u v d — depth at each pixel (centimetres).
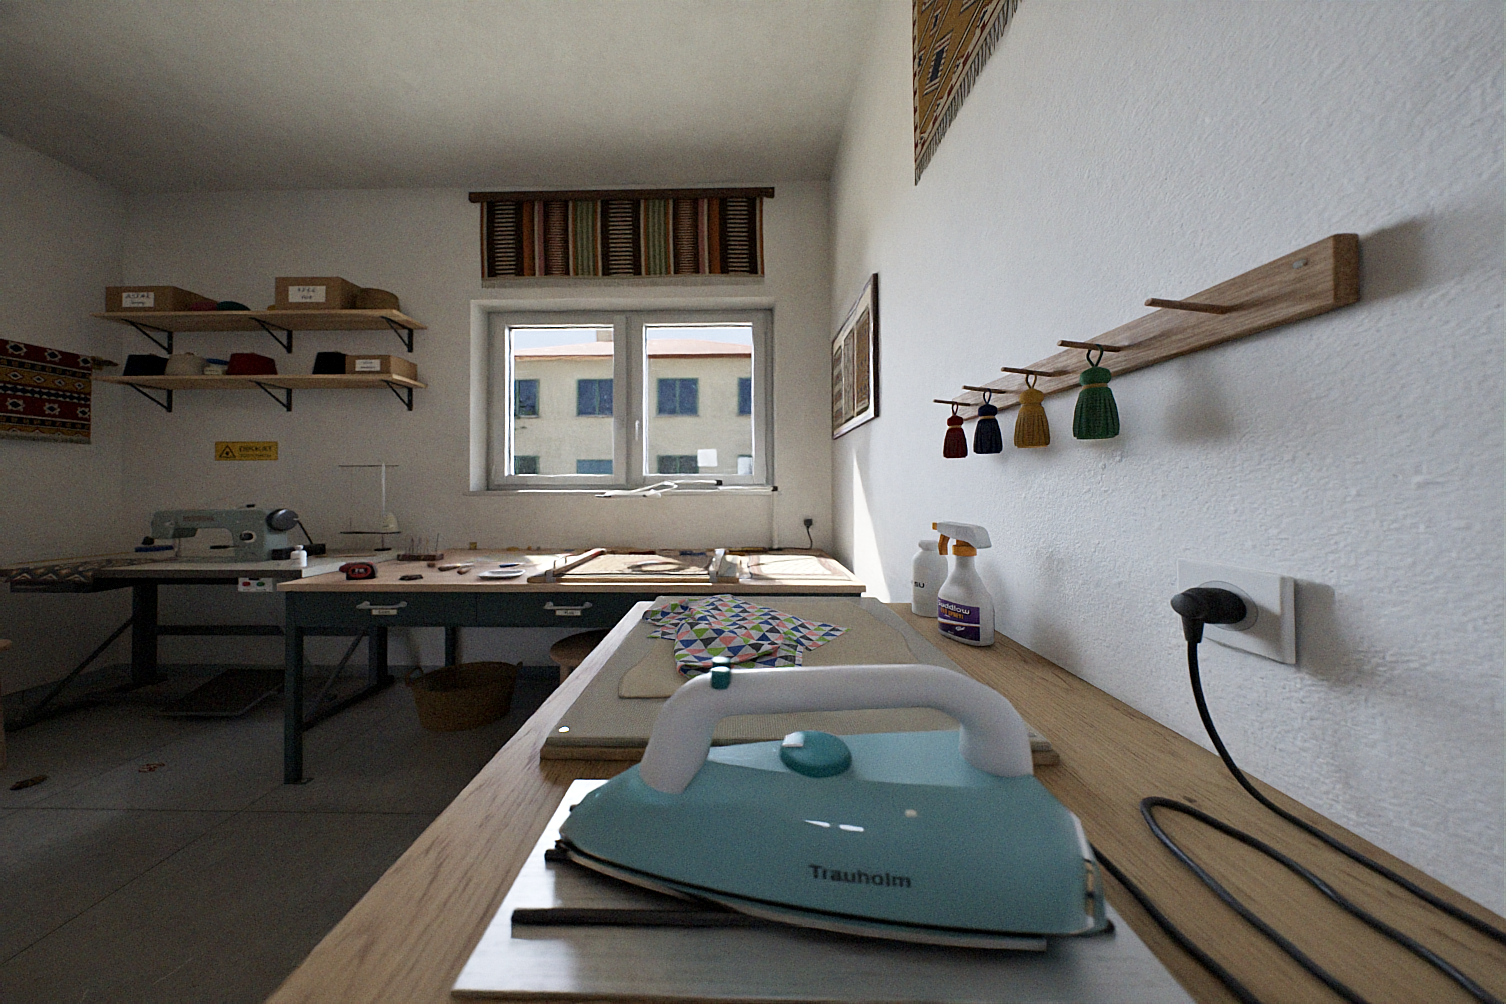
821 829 24.1
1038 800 24.2
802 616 75.4
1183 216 42.4
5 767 146.2
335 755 153.0
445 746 158.2
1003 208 71.6
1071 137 56.7
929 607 80.9
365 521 218.5
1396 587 28.6
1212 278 39.8
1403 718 28.3
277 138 188.6
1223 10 38.8
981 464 78.6
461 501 217.5
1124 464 49.0
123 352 222.2
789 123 181.4
